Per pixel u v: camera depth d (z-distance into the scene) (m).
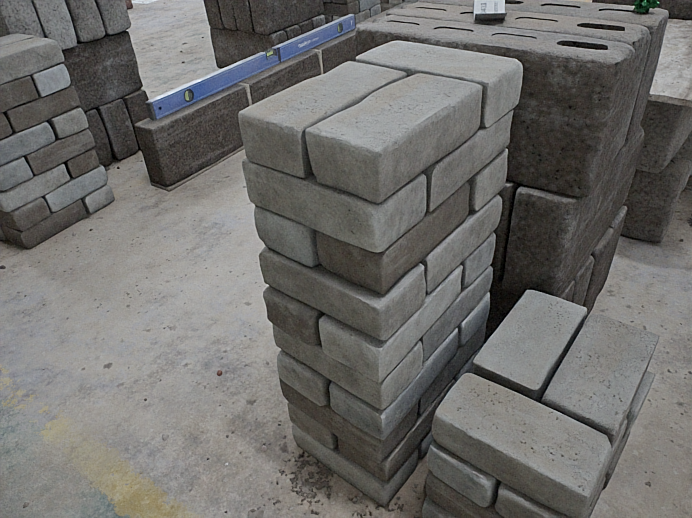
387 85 0.696
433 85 0.673
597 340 0.842
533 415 0.741
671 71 1.222
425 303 0.744
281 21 2.616
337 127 0.590
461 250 0.786
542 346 0.840
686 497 0.901
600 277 1.199
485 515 0.775
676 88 1.141
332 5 2.854
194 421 1.089
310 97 0.668
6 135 1.484
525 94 0.814
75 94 1.621
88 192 1.743
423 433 0.932
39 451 1.057
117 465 1.020
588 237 1.003
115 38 1.922
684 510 0.884
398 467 0.890
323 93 0.676
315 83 0.707
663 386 1.082
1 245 1.660
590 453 0.690
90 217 1.759
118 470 1.012
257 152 0.664
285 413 1.090
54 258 1.585
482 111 0.697
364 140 0.560
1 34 1.673
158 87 2.748
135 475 1.001
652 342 0.831
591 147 0.793
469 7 0.995
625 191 1.166
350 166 0.576
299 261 0.720
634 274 1.358
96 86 1.920
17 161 1.523
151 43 3.441
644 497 0.905
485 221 0.819
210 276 1.467
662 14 0.877
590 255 1.087
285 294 0.777
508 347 0.843
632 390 0.763
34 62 1.495
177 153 1.837
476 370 0.831
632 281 1.337
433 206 0.677
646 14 0.881
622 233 1.478
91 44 1.860
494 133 0.741
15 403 1.157
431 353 0.835
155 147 1.765
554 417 0.736
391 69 0.733
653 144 1.284
